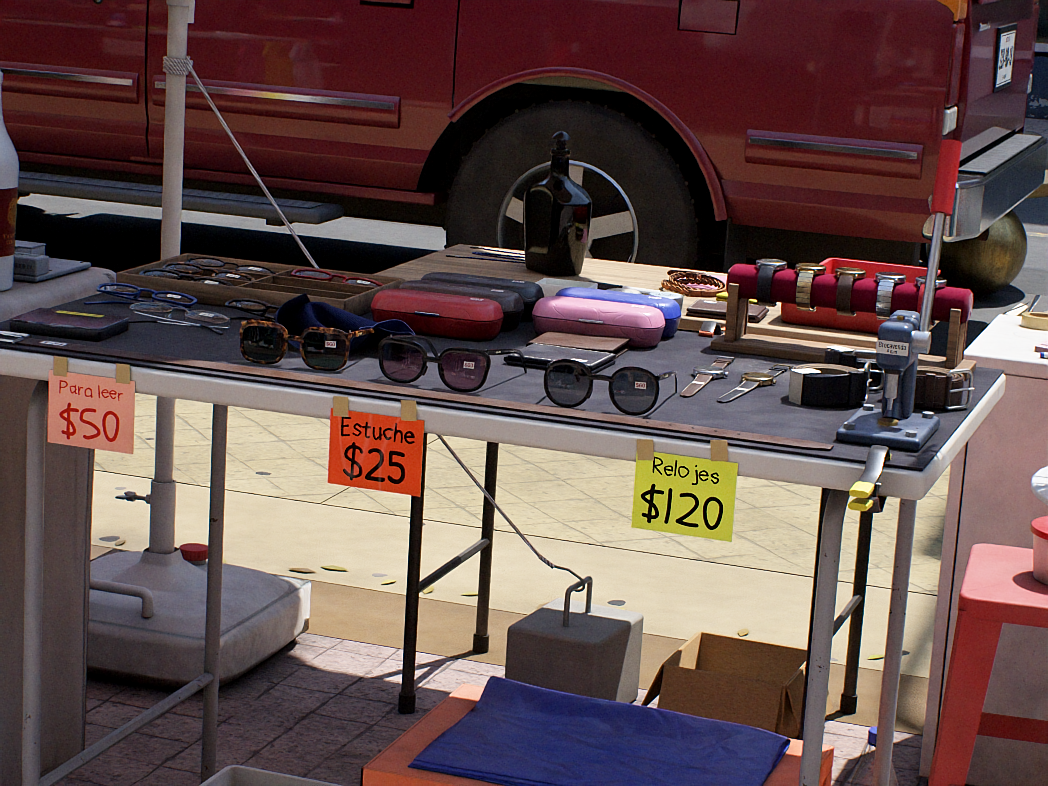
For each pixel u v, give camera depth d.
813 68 6.328
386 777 2.872
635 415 2.633
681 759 2.956
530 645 3.877
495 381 2.764
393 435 2.650
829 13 6.300
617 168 6.583
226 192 7.022
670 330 3.079
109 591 3.954
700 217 6.595
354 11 6.717
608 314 3.005
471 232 6.748
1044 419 3.510
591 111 6.582
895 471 2.477
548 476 5.491
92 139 7.079
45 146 7.151
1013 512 3.549
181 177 3.966
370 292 3.136
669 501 2.560
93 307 3.061
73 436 2.781
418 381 2.739
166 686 3.930
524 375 2.807
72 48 7.018
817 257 6.815
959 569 3.591
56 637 3.356
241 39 6.839
